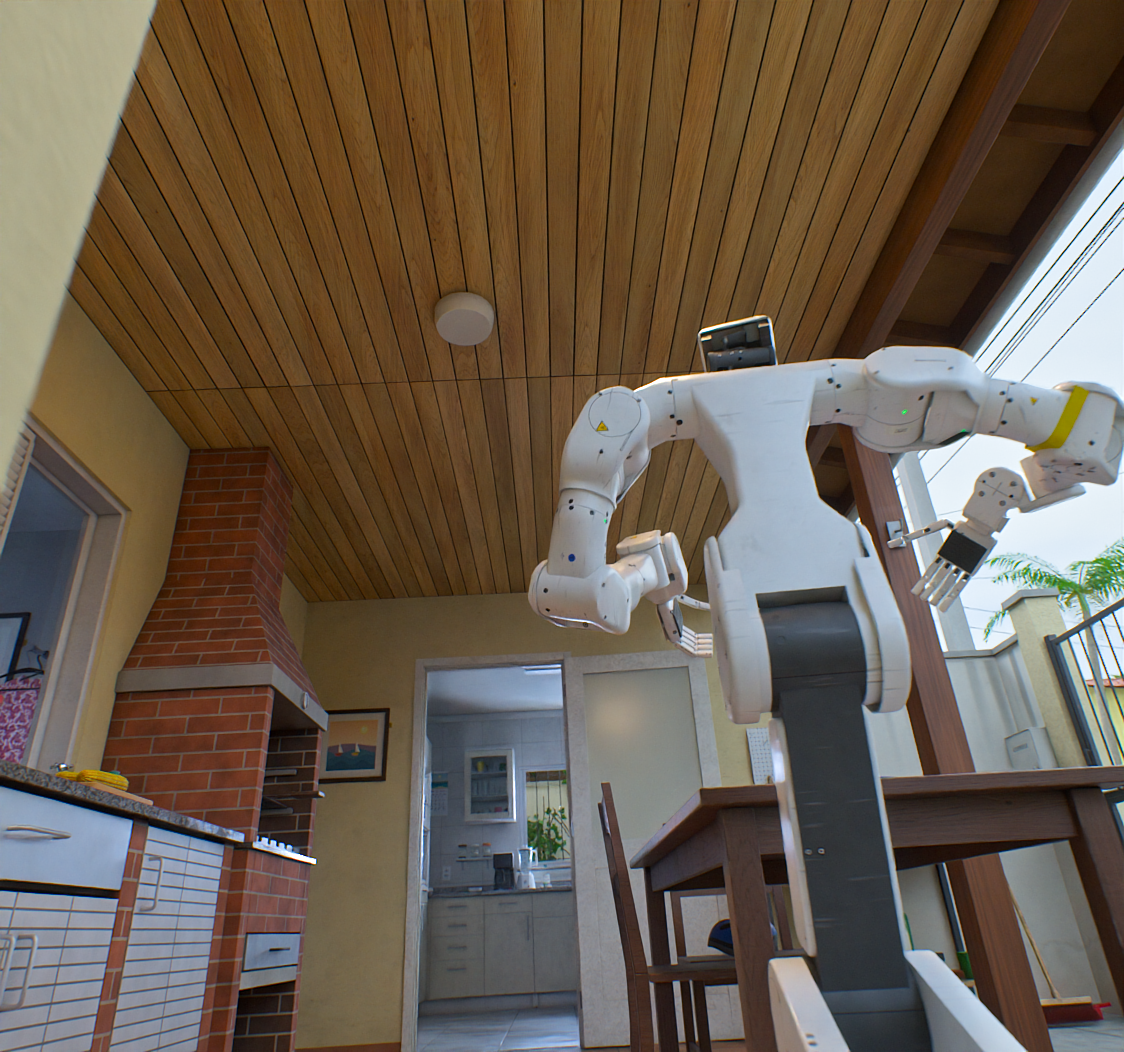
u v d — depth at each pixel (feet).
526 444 12.338
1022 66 6.648
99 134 1.270
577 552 3.931
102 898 6.155
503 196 8.173
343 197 8.075
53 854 5.576
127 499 10.097
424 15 6.529
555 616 4.043
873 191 8.374
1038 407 3.809
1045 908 14.895
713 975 6.311
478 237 8.635
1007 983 7.306
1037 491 4.741
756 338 4.549
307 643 17.090
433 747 26.548
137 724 9.458
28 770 5.199
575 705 16.287
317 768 11.552
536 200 8.240
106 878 6.218
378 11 6.482
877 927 2.977
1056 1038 11.861
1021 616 16.005
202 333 9.735
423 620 17.359
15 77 1.067
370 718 16.337
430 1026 18.692
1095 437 3.797
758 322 4.440
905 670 3.138
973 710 16.592
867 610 3.287
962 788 4.331
